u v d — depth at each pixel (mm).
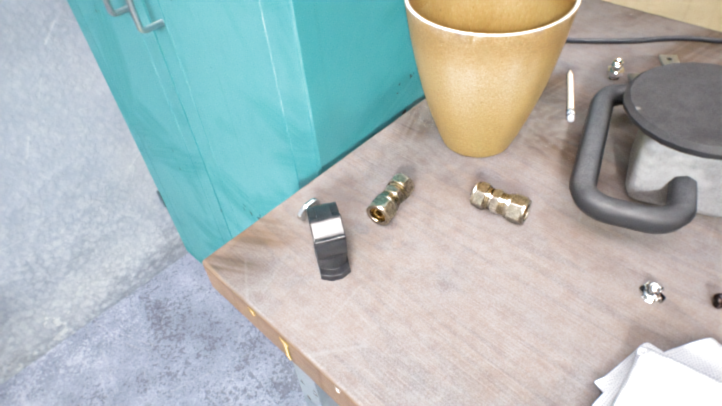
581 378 390
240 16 621
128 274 1546
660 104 442
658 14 733
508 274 458
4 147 1154
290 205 537
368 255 484
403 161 569
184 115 940
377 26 651
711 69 470
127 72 1030
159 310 1533
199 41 734
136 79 1015
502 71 453
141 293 1580
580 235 481
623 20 733
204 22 692
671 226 426
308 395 680
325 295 458
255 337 1446
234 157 883
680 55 664
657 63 657
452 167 557
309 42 583
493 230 493
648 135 429
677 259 455
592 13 753
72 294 1441
